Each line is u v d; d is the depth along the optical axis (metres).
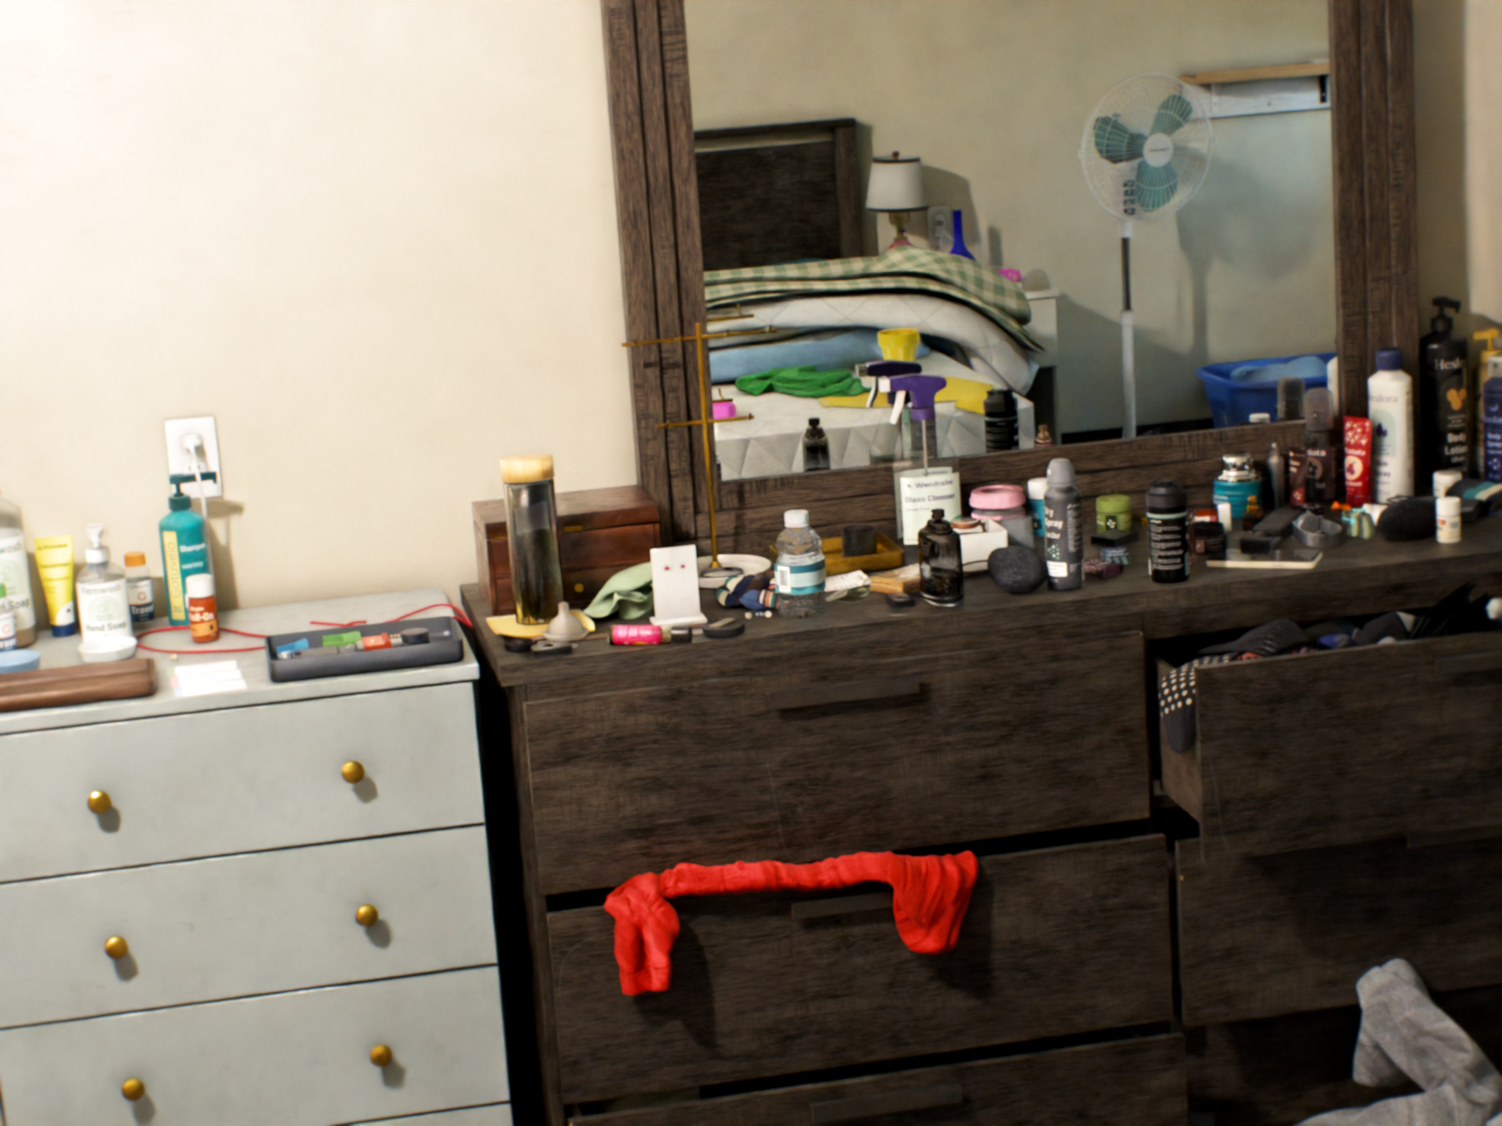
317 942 4.020
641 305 4.350
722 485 4.444
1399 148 4.523
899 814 4.098
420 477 4.418
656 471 4.403
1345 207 4.544
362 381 4.373
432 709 3.986
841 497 4.484
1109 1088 4.118
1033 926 4.098
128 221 4.265
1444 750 4.014
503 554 4.219
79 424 4.308
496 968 4.075
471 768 4.013
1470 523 4.389
